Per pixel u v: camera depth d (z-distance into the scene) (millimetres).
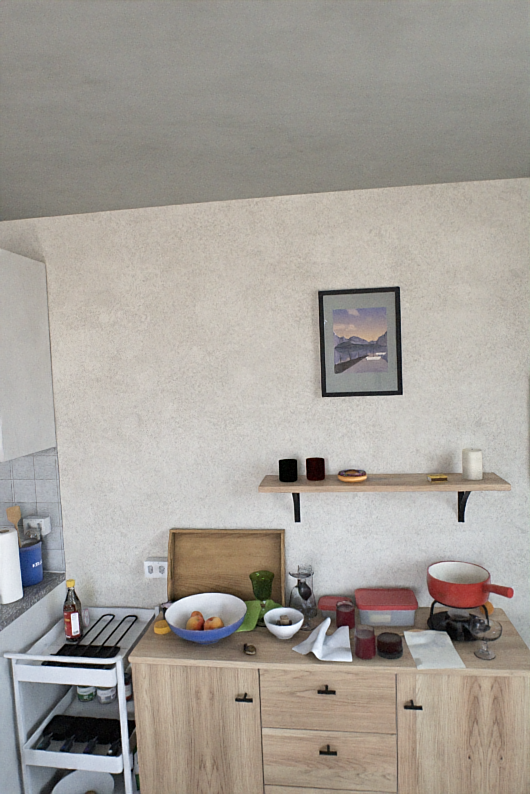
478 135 1491
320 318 1964
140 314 2087
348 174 1777
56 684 2090
